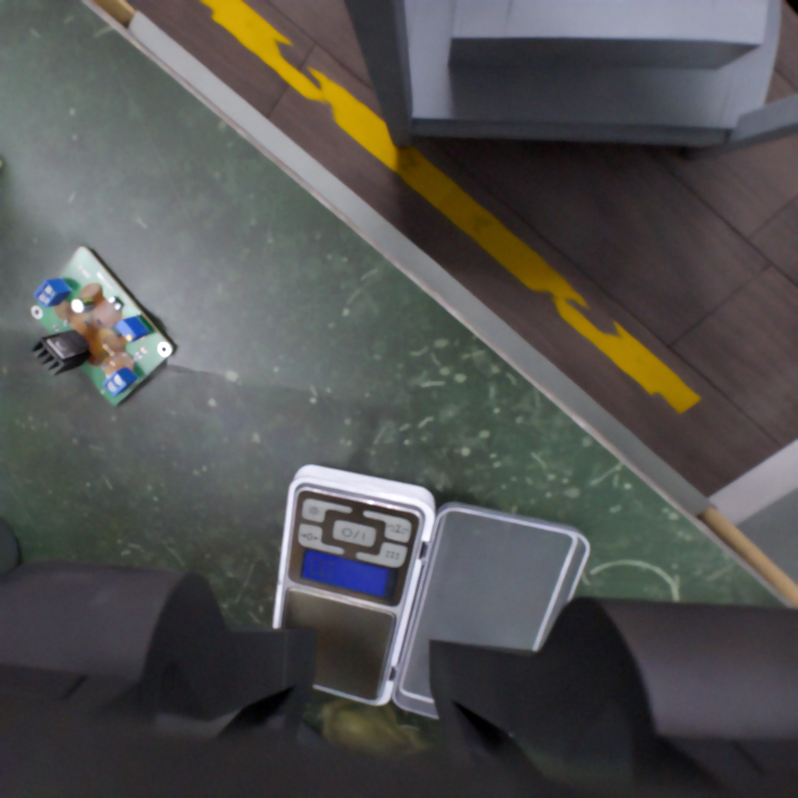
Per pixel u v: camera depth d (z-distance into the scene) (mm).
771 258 770
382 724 260
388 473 213
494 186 837
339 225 185
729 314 809
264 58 861
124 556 268
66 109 197
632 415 897
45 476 264
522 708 58
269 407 217
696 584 194
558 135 679
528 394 187
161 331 218
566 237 834
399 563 207
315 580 222
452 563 219
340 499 205
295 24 834
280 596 234
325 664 236
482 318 798
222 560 251
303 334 202
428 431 202
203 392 223
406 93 547
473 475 203
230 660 62
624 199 795
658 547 193
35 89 198
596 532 198
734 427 860
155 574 51
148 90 187
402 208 884
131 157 197
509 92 666
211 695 56
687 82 615
